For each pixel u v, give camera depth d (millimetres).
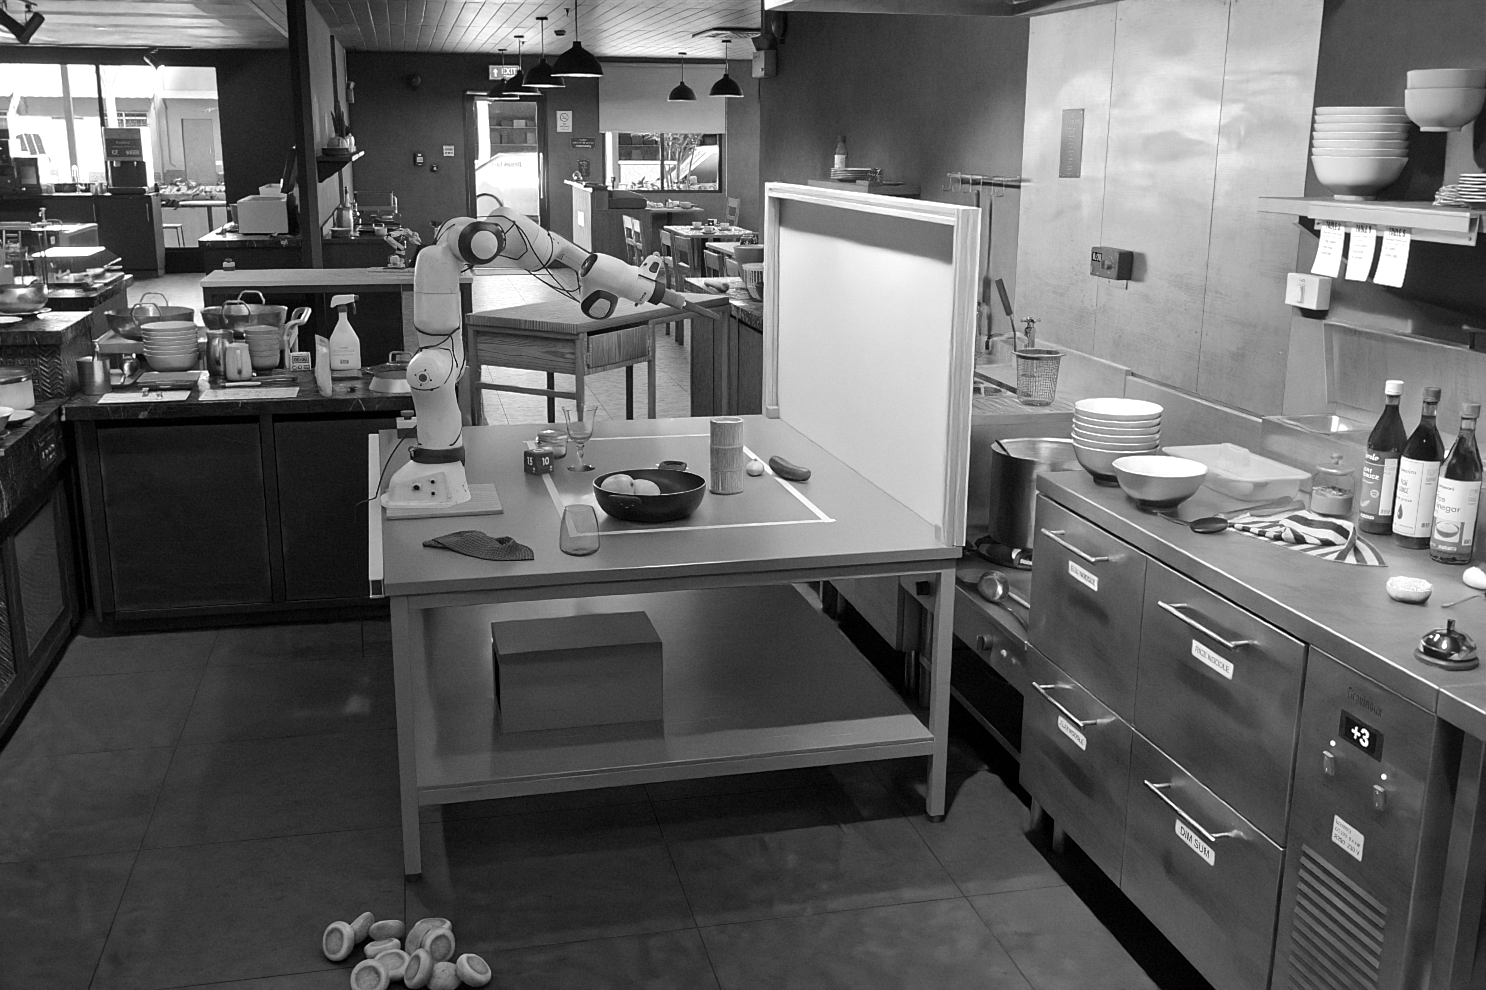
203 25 12429
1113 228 4233
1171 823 2670
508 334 5145
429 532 3393
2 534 3897
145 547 4666
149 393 4671
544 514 3560
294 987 2801
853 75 6577
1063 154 4525
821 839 3405
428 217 17177
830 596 5013
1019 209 4876
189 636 4735
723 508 3631
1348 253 3023
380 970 2769
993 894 3165
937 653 3380
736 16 11087
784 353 4691
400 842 3375
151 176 16241
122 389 4782
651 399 5416
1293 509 2803
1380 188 2882
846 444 4111
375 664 4500
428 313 3489
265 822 3467
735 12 10728
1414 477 2573
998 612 3484
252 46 15527
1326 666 2194
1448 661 2015
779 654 3960
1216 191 3688
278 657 4553
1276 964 2364
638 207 14912
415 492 3564
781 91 7822
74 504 4723
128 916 3048
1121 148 4163
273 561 4766
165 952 2916
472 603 3074
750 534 3397
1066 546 2947
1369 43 3084
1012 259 4952
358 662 4515
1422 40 2925
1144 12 3998
